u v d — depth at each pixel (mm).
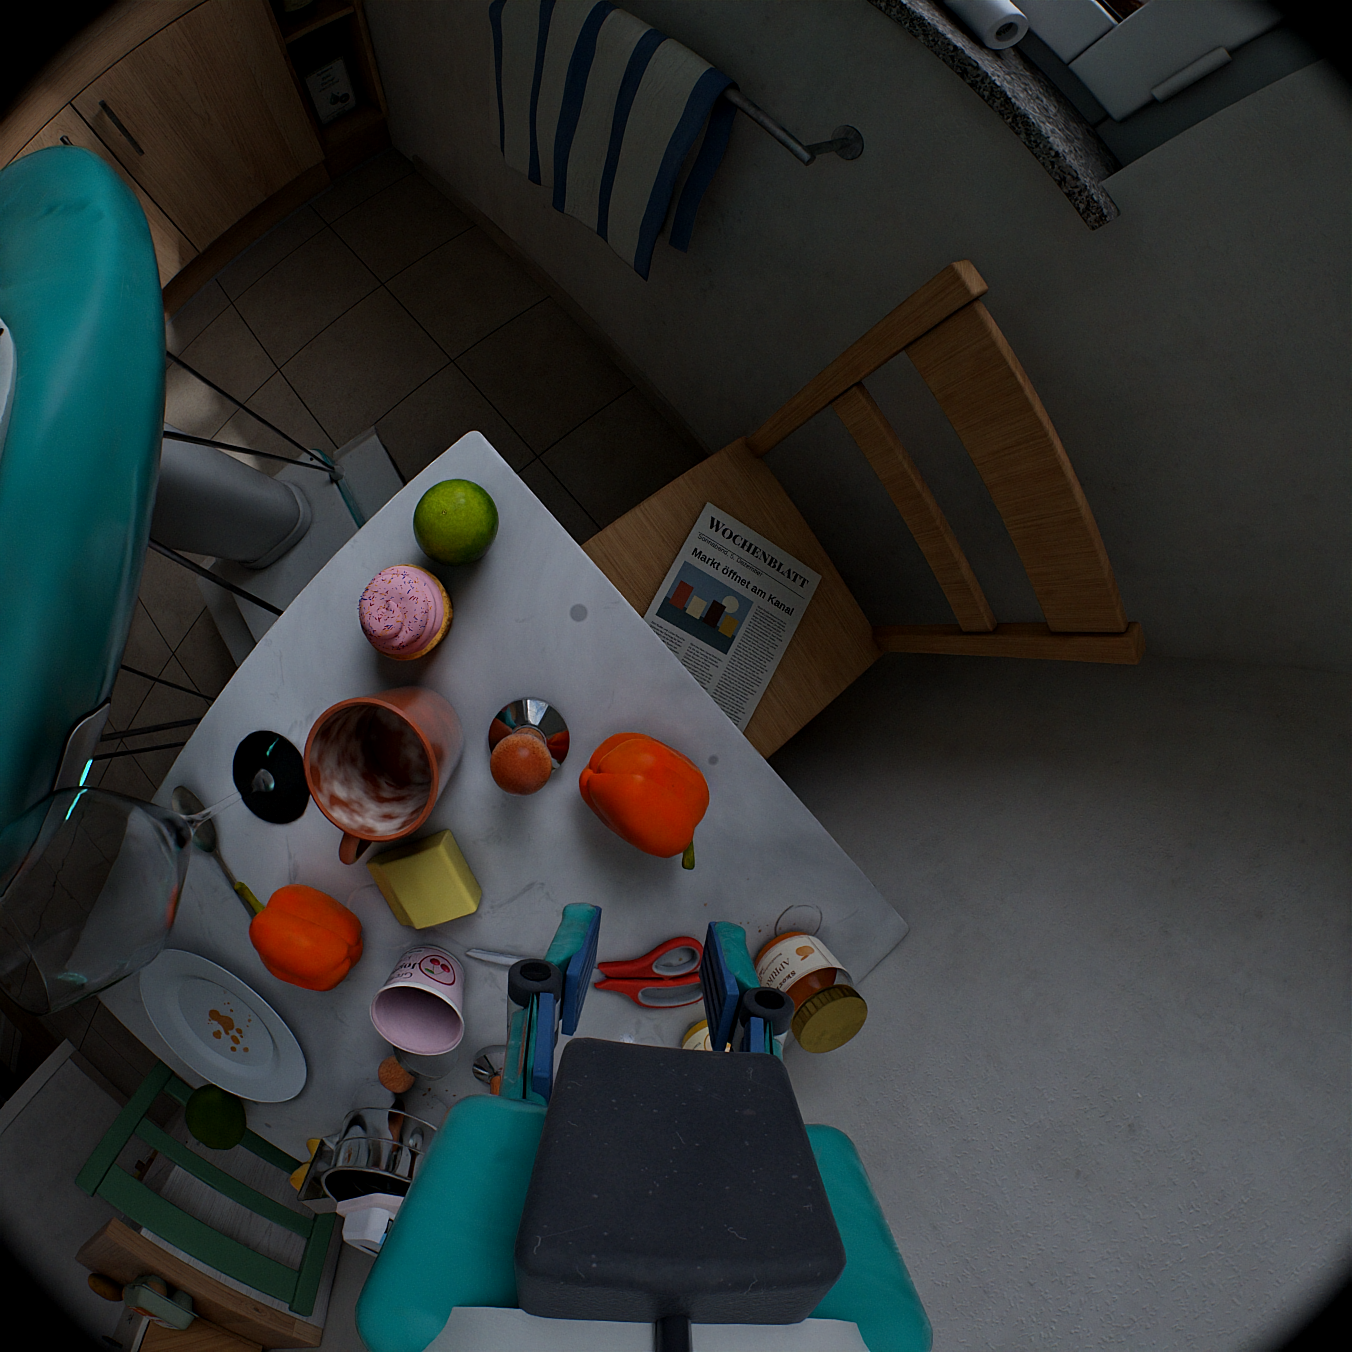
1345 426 130
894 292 417
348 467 761
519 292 932
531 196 675
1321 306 98
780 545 680
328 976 254
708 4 206
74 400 83
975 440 363
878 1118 312
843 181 337
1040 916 364
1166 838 311
